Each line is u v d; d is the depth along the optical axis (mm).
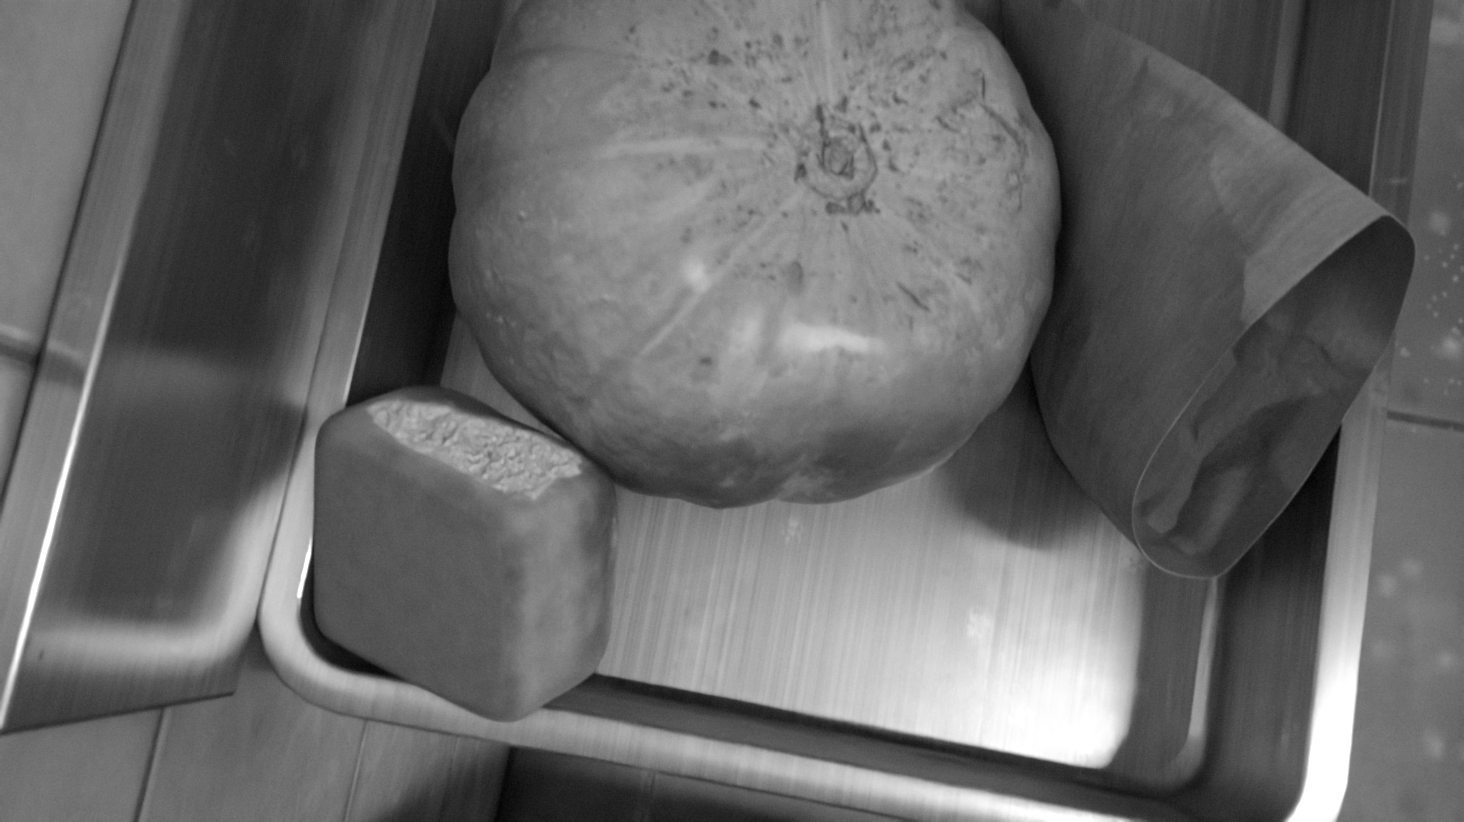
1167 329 343
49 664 254
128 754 323
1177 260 342
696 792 918
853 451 346
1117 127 367
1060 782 415
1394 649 933
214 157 285
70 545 254
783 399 330
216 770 382
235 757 395
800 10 344
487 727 354
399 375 414
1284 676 375
